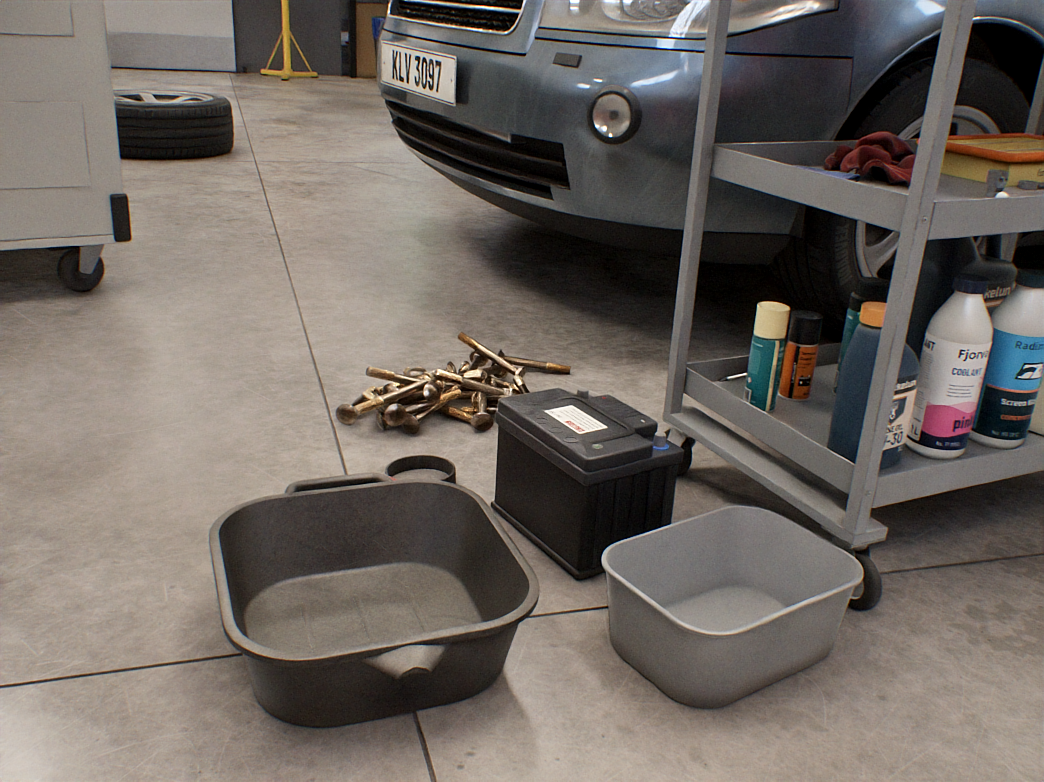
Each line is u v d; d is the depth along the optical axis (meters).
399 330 2.395
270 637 1.259
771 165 1.430
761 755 1.116
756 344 1.580
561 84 2.118
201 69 7.944
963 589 1.458
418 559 1.430
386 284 2.749
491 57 2.268
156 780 1.037
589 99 2.087
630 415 1.498
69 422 1.822
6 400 1.897
